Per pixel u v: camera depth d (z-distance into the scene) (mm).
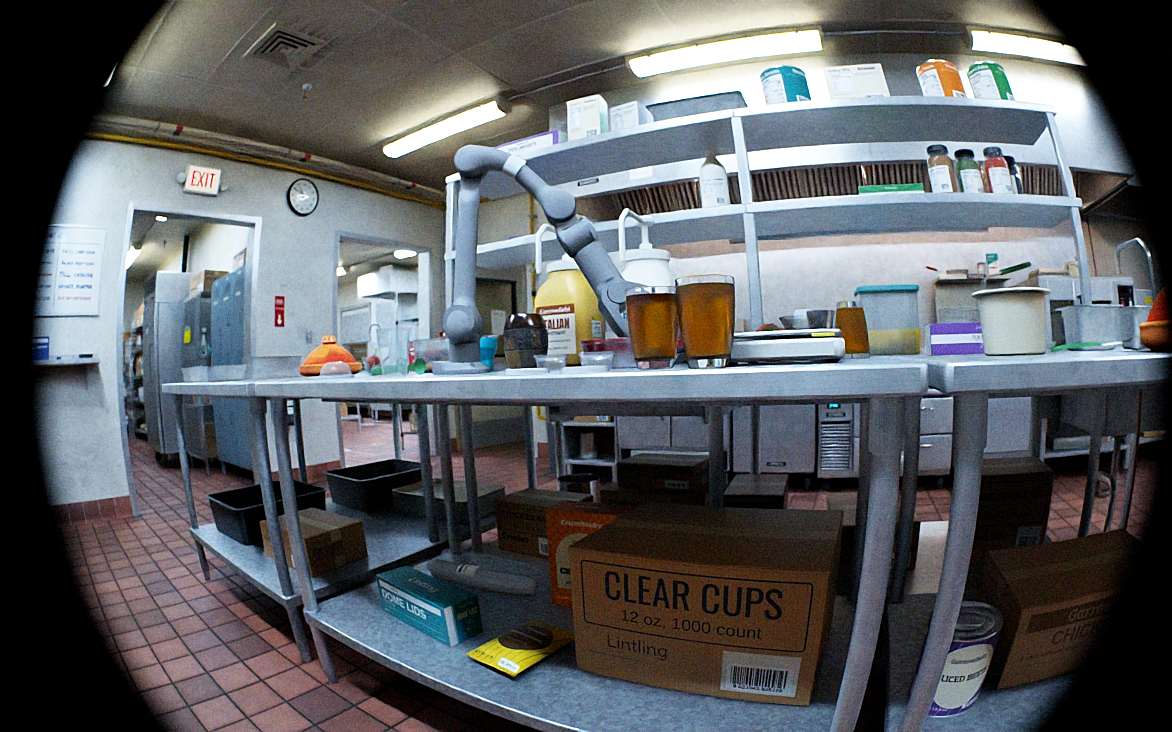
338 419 4195
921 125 1245
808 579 776
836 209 1287
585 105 1667
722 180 1529
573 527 1313
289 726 907
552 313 1304
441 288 5464
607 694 896
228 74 2157
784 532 981
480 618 1166
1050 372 435
